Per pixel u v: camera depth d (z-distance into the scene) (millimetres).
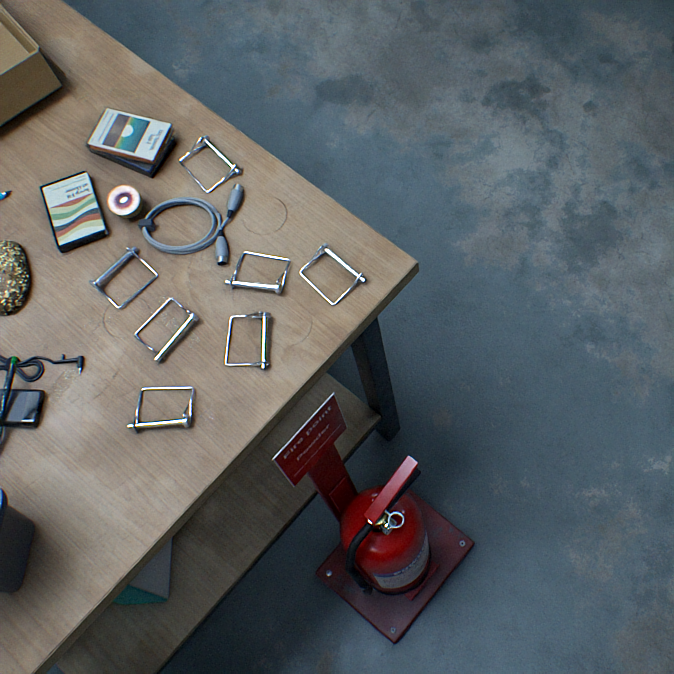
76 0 2467
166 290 1213
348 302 1203
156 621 1603
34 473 1111
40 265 1230
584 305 2076
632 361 2018
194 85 2344
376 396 1652
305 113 2305
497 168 2231
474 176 2222
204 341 1182
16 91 1285
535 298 2084
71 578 1059
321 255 1229
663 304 2075
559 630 1786
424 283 2103
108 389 1156
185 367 1167
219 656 1773
